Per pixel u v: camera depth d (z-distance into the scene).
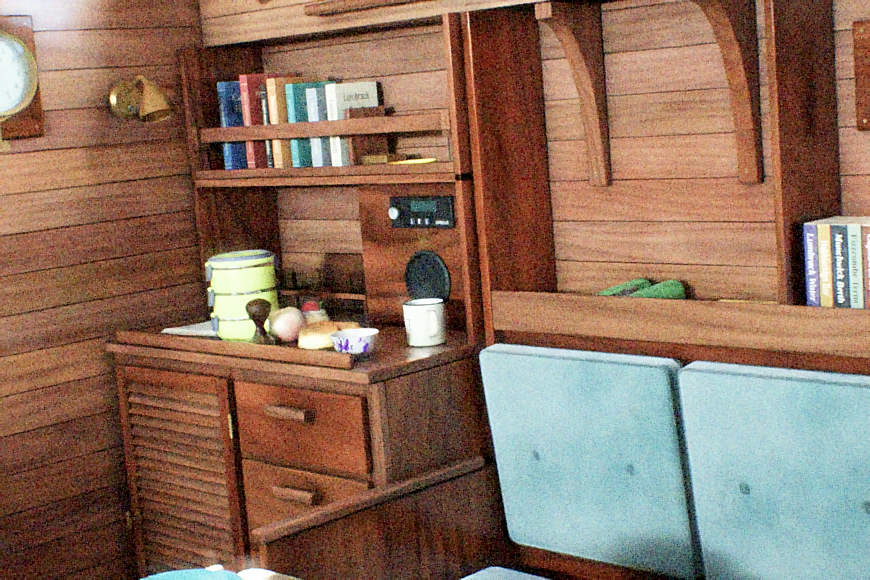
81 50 3.227
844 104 2.479
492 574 2.806
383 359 2.781
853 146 2.479
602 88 2.826
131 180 3.339
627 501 2.644
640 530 2.642
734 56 2.551
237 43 3.390
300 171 3.160
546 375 2.700
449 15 2.778
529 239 2.934
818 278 2.394
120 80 3.302
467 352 2.851
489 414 2.852
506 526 2.918
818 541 2.368
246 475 2.985
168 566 3.272
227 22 3.387
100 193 3.276
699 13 2.656
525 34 2.901
